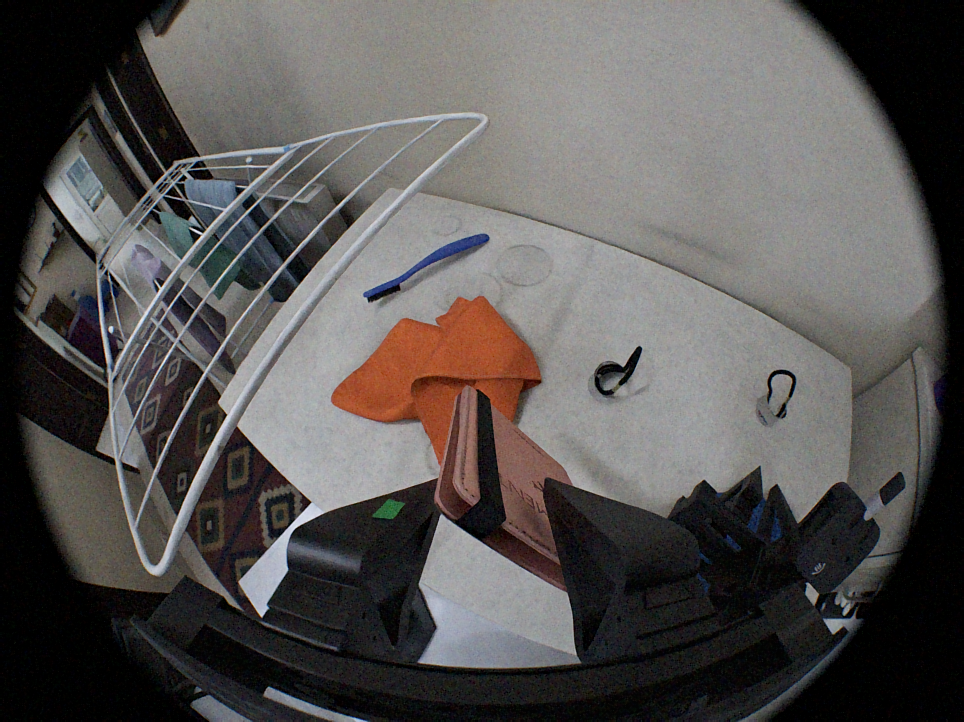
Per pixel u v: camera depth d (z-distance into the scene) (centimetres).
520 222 55.6
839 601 43.0
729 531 15.3
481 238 53.1
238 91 55.5
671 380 39.5
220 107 63.7
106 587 36.0
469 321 40.5
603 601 7.9
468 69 37.0
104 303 214.2
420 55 37.1
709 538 16.6
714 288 47.0
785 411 32.4
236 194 50.5
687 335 42.1
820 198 23.3
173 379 146.1
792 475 29.9
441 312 48.6
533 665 36.9
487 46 32.5
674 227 43.1
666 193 39.3
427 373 37.8
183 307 51.9
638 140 35.1
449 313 43.8
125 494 16.3
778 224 30.9
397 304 50.3
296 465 40.0
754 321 41.5
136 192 217.3
